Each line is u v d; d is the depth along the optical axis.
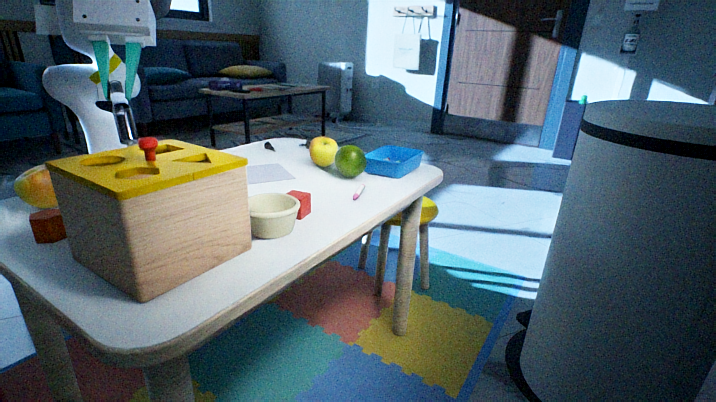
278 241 0.574
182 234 0.446
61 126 2.647
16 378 0.932
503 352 1.079
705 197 0.609
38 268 0.485
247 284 0.469
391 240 1.671
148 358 0.370
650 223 0.659
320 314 1.194
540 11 3.120
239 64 4.308
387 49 3.940
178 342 0.382
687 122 0.598
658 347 0.715
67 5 1.063
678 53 2.741
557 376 0.858
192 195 0.444
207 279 0.476
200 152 0.518
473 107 3.641
